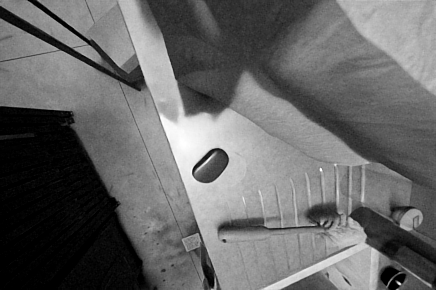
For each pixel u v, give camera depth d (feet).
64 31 2.662
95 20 2.714
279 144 0.707
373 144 0.289
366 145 0.332
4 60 2.588
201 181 0.604
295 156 0.742
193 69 0.432
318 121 0.384
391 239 1.086
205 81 0.457
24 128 2.096
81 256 2.479
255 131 0.666
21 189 1.867
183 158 0.626
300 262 0.936
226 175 0.687
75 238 2.345
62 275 2.145
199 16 0.206
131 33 0.493
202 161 0.594
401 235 1.101
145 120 3.273
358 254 1.167
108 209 3.234
